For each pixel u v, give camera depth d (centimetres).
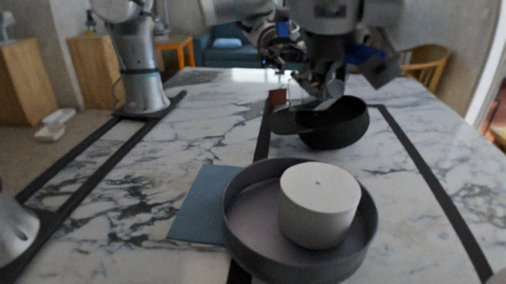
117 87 265.9
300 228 41.5
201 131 80.5
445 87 221.1
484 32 168.1
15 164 182.6
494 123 255.1
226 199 48.0
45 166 181.6
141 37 74.8
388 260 41.4
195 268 40.4
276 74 136.4
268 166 56.2
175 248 43.6
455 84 206.6
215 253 42.9
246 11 68.5
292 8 26.5
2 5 209.8
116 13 63.5
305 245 43.0
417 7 270.2
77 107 267.3
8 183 162.6
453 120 90.0
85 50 239.2
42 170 177.2
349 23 24.7
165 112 86.8
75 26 245.4
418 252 42.4
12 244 36.4
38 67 235.3
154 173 61.8
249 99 104.6
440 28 227.5
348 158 68.0
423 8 257.3
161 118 87.3
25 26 221.7
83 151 69.5
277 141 75.5
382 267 40.3
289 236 44.6
